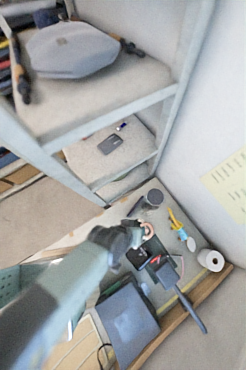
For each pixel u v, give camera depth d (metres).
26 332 0.110
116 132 0.638
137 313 0.448
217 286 0.533
